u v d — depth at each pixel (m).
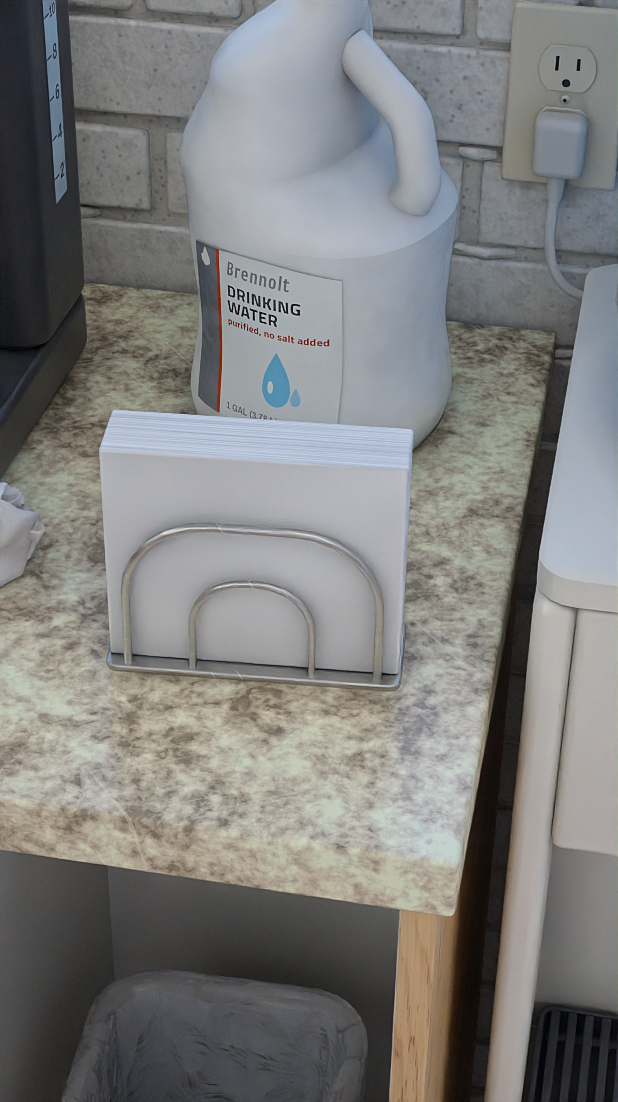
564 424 1.086
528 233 1.274
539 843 1.081
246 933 1.665
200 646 1.015
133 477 0.958
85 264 1.349
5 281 1.157
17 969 1.412
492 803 1.452
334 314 1.094
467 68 1.215
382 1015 1.692
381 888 0.928
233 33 1.084
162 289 1.348
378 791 0.949
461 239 1.290
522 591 1.443
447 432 1.203
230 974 1.698
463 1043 1.466
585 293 1.205
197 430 0.965
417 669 1.023
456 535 1.118
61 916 1.518
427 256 1.107
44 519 1.125
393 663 1.008
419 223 1.097
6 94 1.090
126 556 0.986
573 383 1.118
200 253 1.118
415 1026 1.016
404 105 1.066
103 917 1.658
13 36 1.073
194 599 0.997
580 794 1.054
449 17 1.200
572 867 1.257
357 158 1.111
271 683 1.012
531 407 1.227
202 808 0.939
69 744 0.973
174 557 0.983
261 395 1.136
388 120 1.074
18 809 0.943
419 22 1.206
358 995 1.683
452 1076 1.351
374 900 0.933
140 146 1.288
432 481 1.161
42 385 1.188
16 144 1.108
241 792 0.948
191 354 1.273
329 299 1.088
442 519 1.130
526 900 1.106
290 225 1.074
